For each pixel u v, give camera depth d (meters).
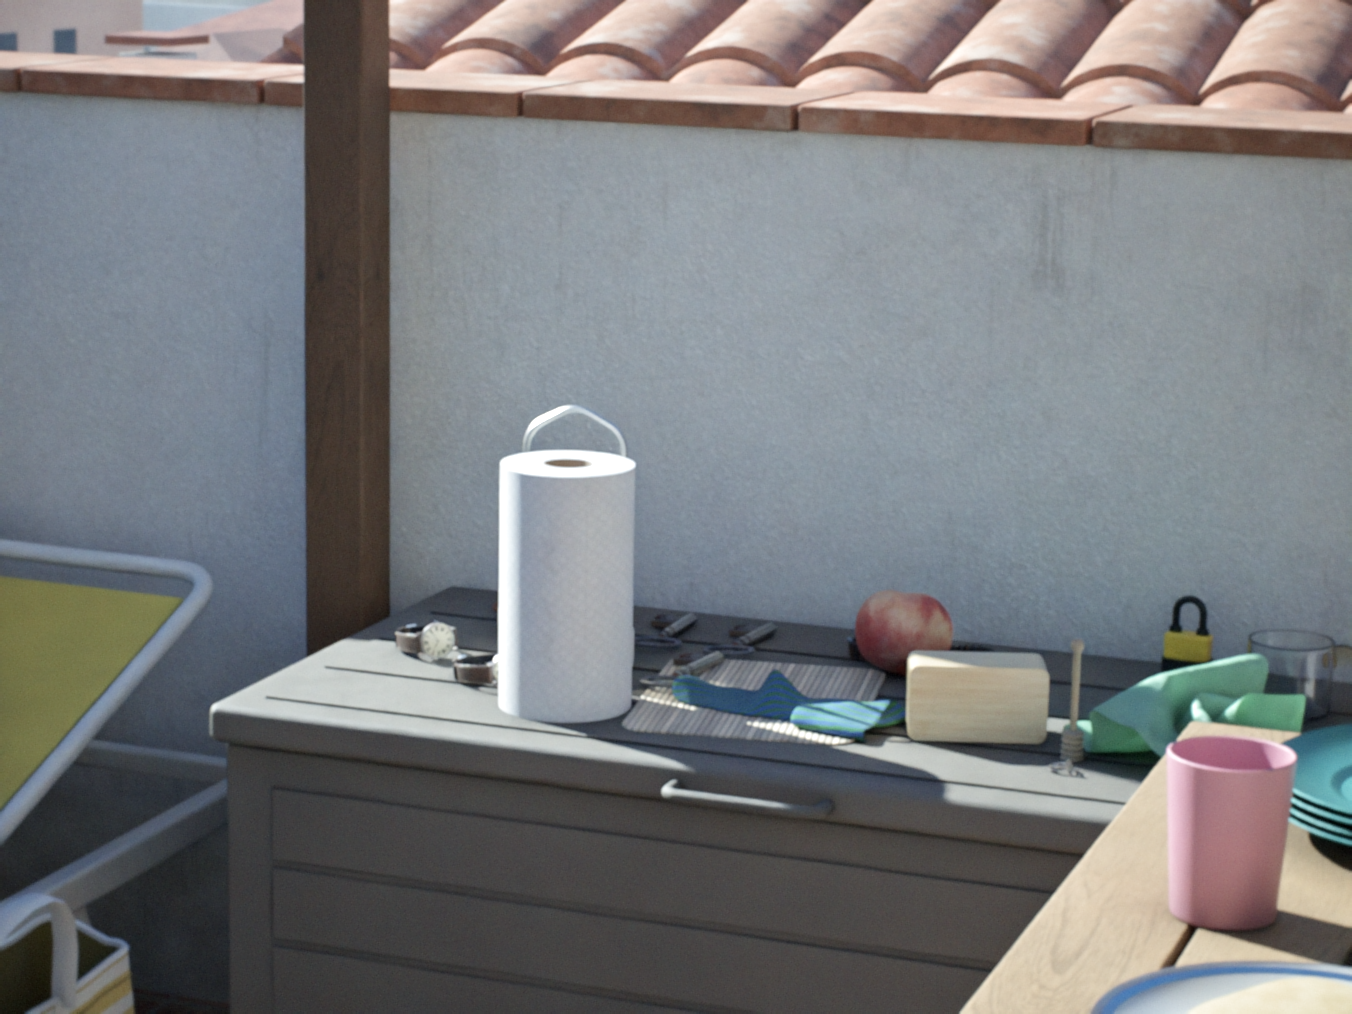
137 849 3.173
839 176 3.169
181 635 3.548
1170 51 4.693
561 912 2.813
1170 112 3.141
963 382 3.163
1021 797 2.649
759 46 4.852
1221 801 1.710
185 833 3.266
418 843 2.852
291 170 3.389
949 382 3.169
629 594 2.858
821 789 2.685
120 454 3.532
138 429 3.518
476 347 3.350
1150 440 3.106
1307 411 3.045
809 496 3.246
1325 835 1.839
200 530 3.514
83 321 3.517
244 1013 2.958
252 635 3.515
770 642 3.144
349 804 2.870
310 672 3.007
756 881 2.738
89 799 3.634
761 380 3.241
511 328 3.331
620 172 3.253
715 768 2.722
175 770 3.509
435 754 2.812
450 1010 2.873
